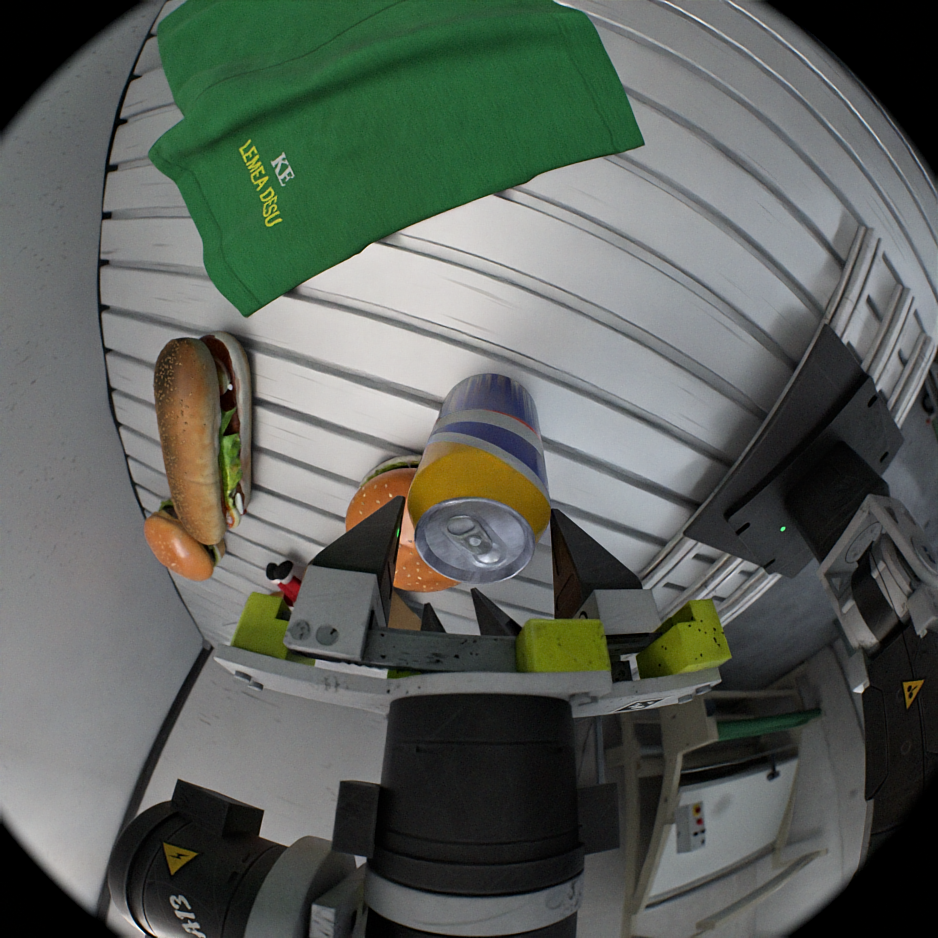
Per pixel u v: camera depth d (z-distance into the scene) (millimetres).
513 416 174
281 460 300
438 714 71
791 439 187
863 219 89
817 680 1595
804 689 1723
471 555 153
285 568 355
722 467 240
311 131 137
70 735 209
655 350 209
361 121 134
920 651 50
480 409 174
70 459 244
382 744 663
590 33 77
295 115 129
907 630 66
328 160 148
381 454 279
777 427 185
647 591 106
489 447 144
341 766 593
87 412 256
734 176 119
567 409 236
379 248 189
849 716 1102
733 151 109
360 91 120
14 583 163
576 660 79
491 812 51
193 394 193
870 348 143
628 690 83
